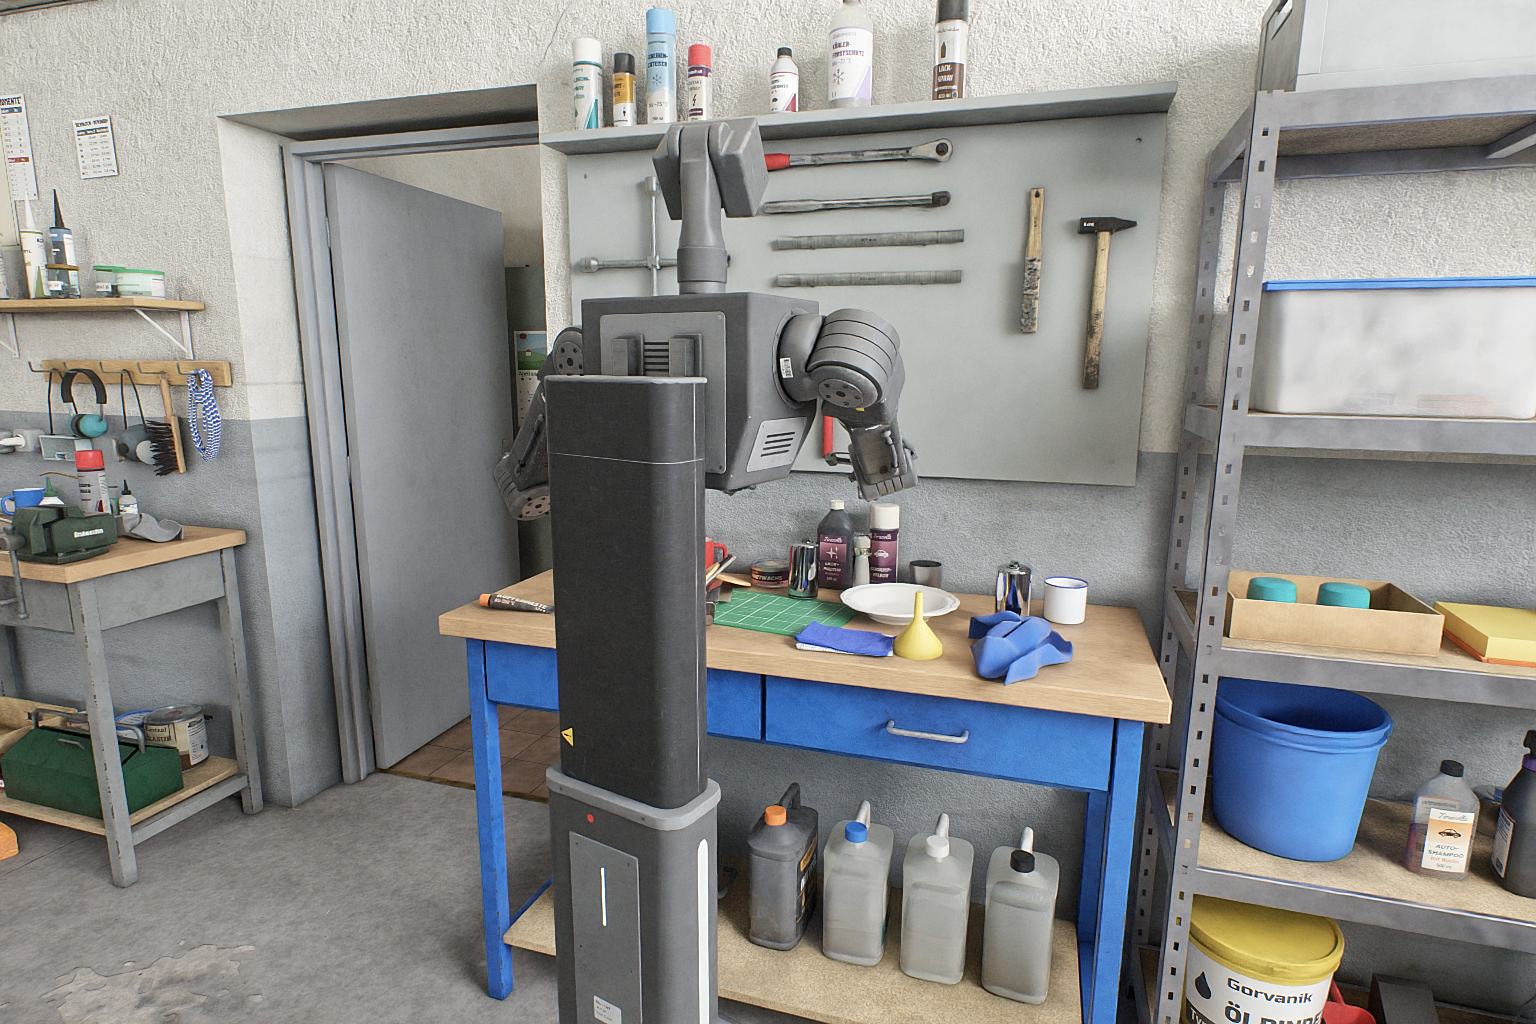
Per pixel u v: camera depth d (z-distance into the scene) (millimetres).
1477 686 1271
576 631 1019
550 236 2040
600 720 1022
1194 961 1596
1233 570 1714
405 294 2853
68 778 2299
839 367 960
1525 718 1604
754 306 957
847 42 1651
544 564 3830
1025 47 1658
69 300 2282
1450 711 1641
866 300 1816
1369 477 1611
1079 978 1782
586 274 2004
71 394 2560
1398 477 1596
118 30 2323
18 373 2680
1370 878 1423
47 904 2181
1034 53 1655
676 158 1042
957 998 1669
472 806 2676
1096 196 1647
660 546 933
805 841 1795
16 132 2499
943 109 1601
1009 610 1599
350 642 2749
